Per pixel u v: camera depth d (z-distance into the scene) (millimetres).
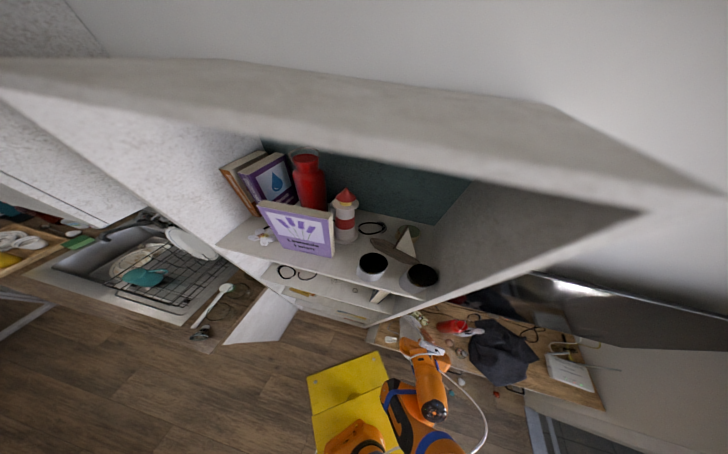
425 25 243
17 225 987
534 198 205
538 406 1194
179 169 324
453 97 245
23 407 1069
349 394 1224
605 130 287
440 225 515
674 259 463
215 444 1035
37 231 974
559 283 498
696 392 689
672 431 704
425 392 557
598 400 893
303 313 1571
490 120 168
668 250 445
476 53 253
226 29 299
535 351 1022
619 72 236
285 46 299
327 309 1229
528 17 218
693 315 467
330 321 1545
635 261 501
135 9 307
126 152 257
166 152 298
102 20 333
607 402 887
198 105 124
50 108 194
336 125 119
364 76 306
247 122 125
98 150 234
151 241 1185
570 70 245
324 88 208
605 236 132
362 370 1321
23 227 984
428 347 719
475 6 221
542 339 1071
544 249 167
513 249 205
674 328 548
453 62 266
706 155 282
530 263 182
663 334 599
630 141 291
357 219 567
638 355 854
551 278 488
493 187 306
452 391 1283
